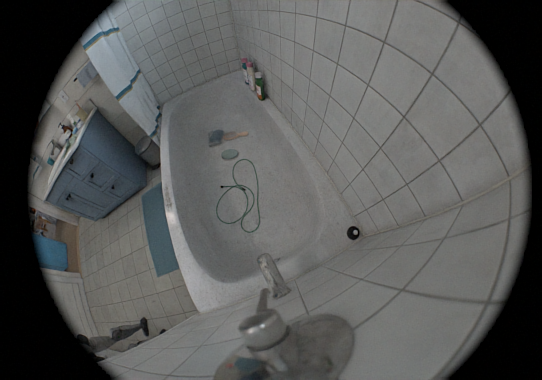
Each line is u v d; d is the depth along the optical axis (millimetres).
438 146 176
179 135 972
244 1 394
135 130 972
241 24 587
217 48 804
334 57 289
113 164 743
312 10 221
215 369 97
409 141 236
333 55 287
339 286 246
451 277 72
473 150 110
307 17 252
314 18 239
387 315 98
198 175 1010
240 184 997
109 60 264
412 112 199
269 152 1054
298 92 541
